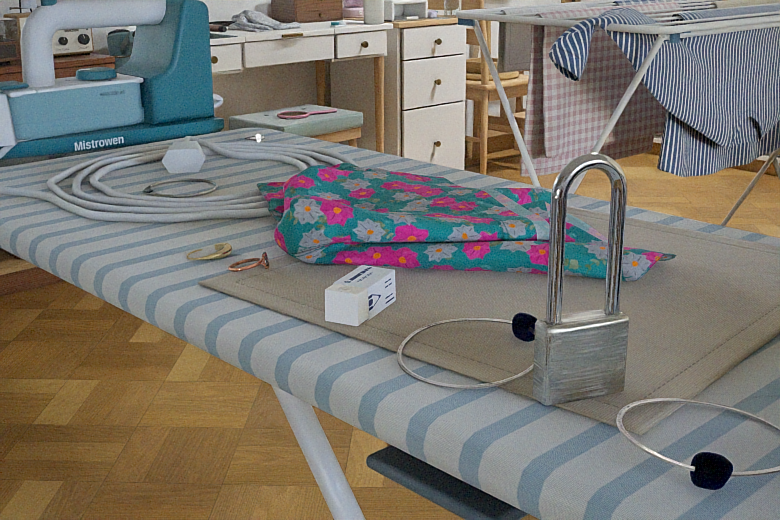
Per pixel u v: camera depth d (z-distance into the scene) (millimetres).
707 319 516
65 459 2209
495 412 422
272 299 549
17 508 2020
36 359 2733
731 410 418
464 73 4310
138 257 628
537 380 425
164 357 2740
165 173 848
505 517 418
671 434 402
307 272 593
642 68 1921
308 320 519
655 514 347
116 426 2357
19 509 2016
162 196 769
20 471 2160
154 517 1987
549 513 371
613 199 412
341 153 919
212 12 3972
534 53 2132
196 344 539
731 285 565
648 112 2384
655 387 440
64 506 2026
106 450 2247
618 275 420
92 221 708
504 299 547
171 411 2429
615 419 410
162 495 2065
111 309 3095
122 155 905
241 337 508
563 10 2144
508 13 2214
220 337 518
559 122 2164
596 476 371
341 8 4126
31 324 2980
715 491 360
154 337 2877
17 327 2957
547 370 418
